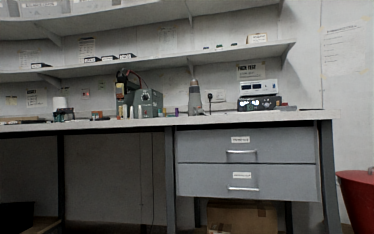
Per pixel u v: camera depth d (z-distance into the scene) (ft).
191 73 5.080
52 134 5.756
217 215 4.451
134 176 5.739
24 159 6.533
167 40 5.560
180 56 4.582
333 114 2.529
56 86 5.998
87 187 6.053
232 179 2.896
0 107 6.599
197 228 5.087
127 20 5.432
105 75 5.851
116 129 5.636
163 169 5.559
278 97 4.039
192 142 3.023
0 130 3.606
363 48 4.622
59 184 5.996
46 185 6.355
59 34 6.109
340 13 4.719
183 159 3.050
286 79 4.832
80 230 6.720
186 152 3.041
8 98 6.545
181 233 6.258
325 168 2.635
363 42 4.625
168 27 5.563
